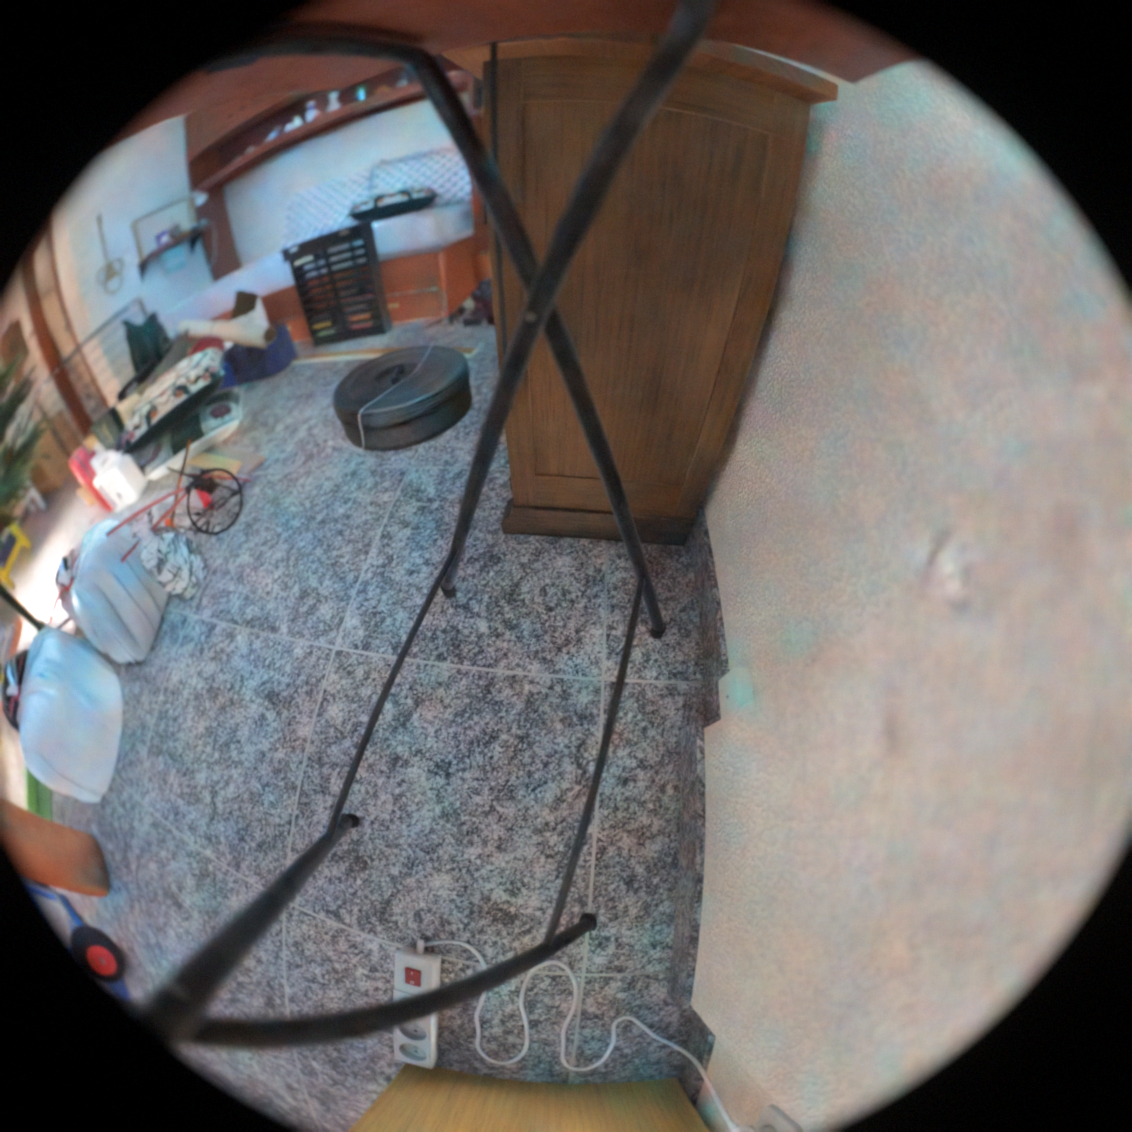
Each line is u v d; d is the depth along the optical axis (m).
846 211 0.180
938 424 0.160
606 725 0.384
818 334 0.288
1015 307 0.066
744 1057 0.104
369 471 0.842
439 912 0.367
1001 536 0.093
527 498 0.660
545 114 0.185
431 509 0.770
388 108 0.864
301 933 0.302
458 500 0.785
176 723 0.461
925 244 0.114
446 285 1.347
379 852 0.409
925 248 0.116
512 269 0.341
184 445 0.827
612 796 0.477
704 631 0.604
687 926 0.322
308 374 1.205
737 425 0.525
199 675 0.526
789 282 0.320
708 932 0.287
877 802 0.146
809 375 0.318
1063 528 0.057
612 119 0.107
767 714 0.307
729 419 0.488
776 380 0.392
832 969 0.106
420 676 0.570
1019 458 0.097
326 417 0.998
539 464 0.598
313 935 0.306
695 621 0.636
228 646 0.569
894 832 0.124
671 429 0.520
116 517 0.789
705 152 0.205
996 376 0.101
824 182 0.188
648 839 0.440
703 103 0.152
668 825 0.450
